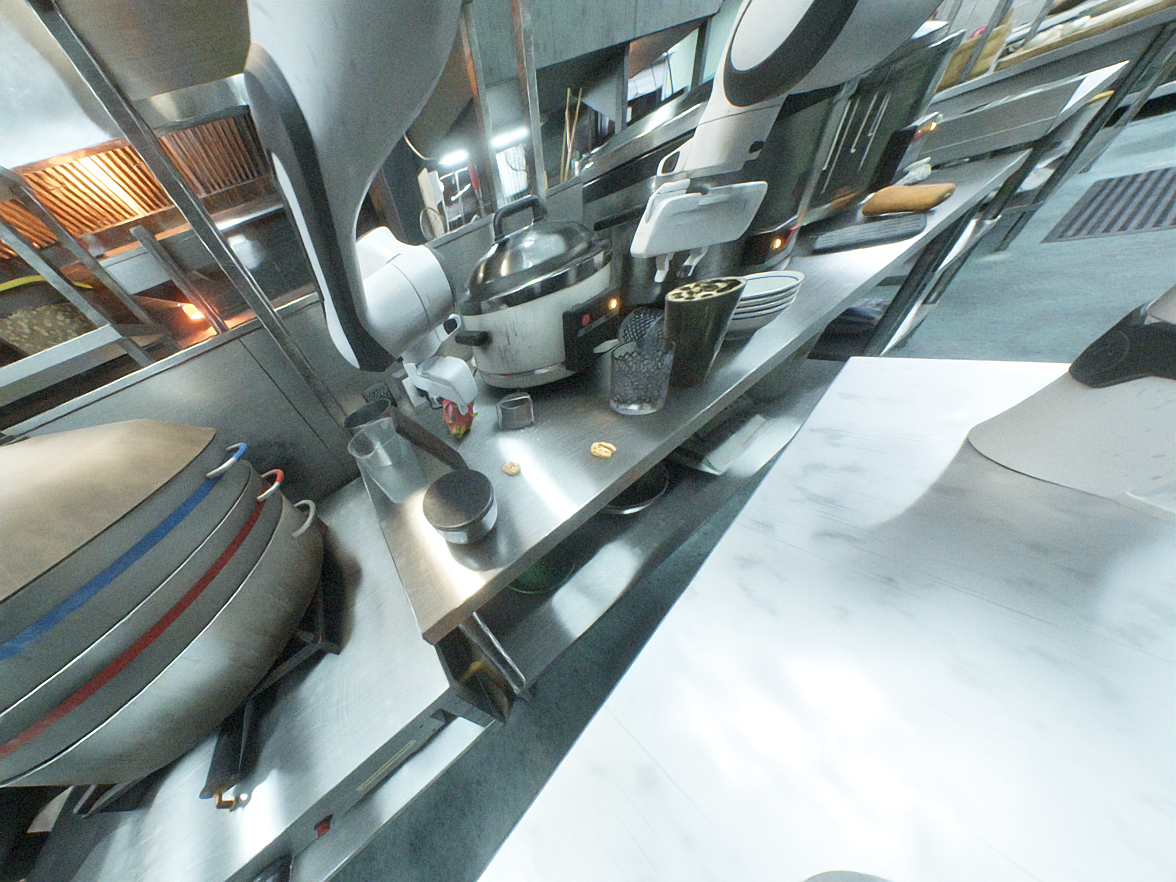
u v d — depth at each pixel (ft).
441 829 2.198
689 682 0.794
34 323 1.864
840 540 0.916
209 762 1.412
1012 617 0.685
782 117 1.419
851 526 0.934
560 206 2.903
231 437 2.391
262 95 0.459
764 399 3.491
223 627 1.194
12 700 0.805
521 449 1.568
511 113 3.082
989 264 4.826
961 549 0.803
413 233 3.674
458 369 1.444
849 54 0.841
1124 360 0.720
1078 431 0.795
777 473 1.154
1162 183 4.802
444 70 2.444
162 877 1.142
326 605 1.908
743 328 1.543
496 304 1.619
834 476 1.069
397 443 1.910
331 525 2.599
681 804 0.650
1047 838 0.496
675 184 1.292
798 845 0.568
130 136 1.148
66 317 1.928
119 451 1.079
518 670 2.109
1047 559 0.734
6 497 0.843
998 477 0.896
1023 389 1.067
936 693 0.643
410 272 0.987
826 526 0.958
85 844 1.330
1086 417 0.782
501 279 1.610
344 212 0.608
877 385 1.300
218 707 1.219
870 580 0.821
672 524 2.763
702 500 2.840
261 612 1.336
